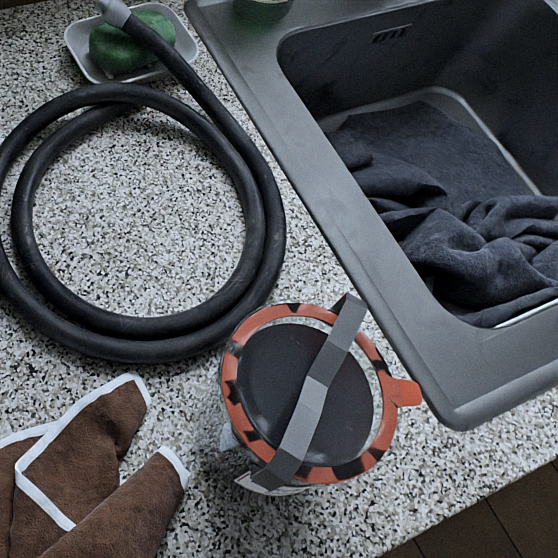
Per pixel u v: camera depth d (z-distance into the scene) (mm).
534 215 803
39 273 508
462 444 505
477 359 540
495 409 518
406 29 794
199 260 554
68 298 501
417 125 892
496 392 527
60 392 483
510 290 716
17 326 503
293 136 633
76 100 585
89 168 585
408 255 744
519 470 500
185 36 656
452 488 487
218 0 714
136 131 613
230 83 657
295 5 729
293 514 462
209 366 508
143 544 415
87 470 451
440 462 495
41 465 449
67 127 581
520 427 518
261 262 561
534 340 556
